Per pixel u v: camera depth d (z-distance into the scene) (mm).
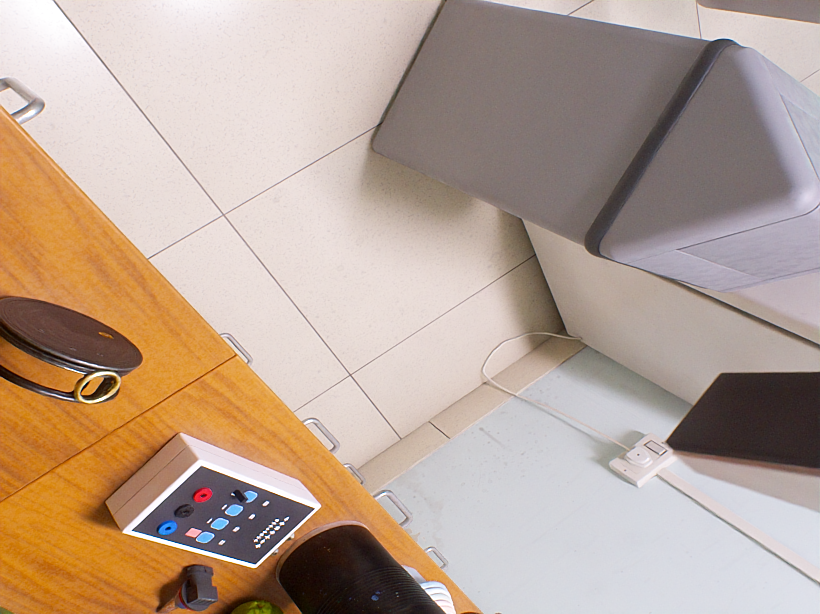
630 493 1845
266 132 1478
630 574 1706
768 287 1415
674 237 1086
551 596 1724
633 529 1778
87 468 583
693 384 1848
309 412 1929
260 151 1493
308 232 1647
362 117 1567
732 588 1619
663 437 1927
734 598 1604
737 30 1991
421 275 1878
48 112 1266
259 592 767
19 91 566
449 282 1939
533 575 1772
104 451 583
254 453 664
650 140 1124
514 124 1325
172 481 582
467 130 1403
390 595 690
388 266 1810
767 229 1052
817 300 1361
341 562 723
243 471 623
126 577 664
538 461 1987
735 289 1344
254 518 645
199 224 1508
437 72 1488
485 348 2145
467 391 2205
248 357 1438
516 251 2004
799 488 87
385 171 1665
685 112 1100
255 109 1443
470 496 1974
